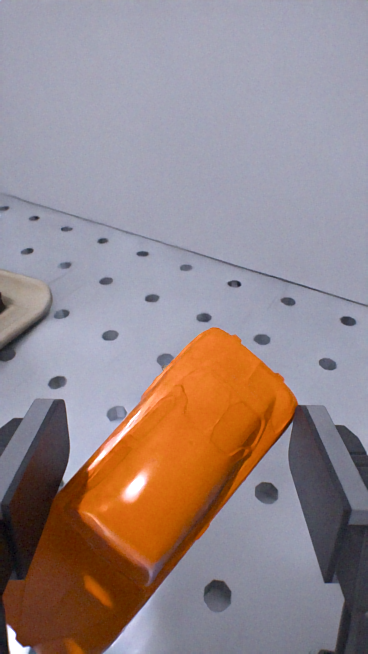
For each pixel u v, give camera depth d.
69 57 0.347
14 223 0.445
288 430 0.243
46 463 0.097
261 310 0.331
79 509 0.094
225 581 0.182
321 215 0.312
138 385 0.270
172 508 0.091
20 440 0.092
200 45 0.287
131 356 0.290
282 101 0.281
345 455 0.092
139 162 0.372
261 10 0.256
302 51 0.258
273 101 0.283
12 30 0.361
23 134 0.428
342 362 0.287
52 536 0.099
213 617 0.172
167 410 0.103
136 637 0.166
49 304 0.323
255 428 0.106
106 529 0.091
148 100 0.332
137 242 0.414
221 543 0.194
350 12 0.234
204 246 0.388
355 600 0.064
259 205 0.334
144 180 0.380
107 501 0.091
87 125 0.378
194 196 0.362
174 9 0.282
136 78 0.326
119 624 0.098
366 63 0.244
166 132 0.340
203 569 0.186
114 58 0.326
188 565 0.187
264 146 0.305
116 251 0.401
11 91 0.402
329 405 0.258
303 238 0.331
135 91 0.333
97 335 0.307
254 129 0.301
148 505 0.090
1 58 0.385
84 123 0.379
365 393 0.265
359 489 0.083
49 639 0.098
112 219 0.431
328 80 0.259
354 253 0.316
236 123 0.306
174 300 0.340
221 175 0.337
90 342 0.301
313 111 0.274
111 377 0.275
